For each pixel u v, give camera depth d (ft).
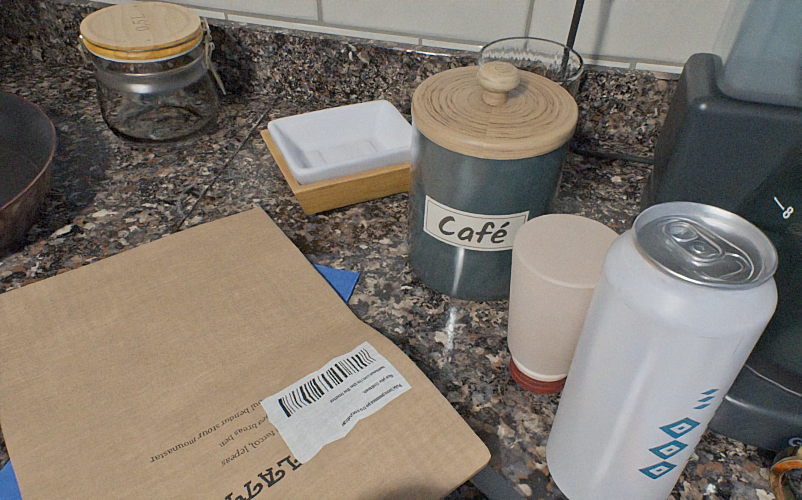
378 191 1.830
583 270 1.131
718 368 0.886
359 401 1.257
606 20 1.983
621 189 1.939
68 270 1.617
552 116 1.355
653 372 0.906
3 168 1.904
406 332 1.493
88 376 1.346
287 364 1.369
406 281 1.619
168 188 1.880
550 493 1.211
